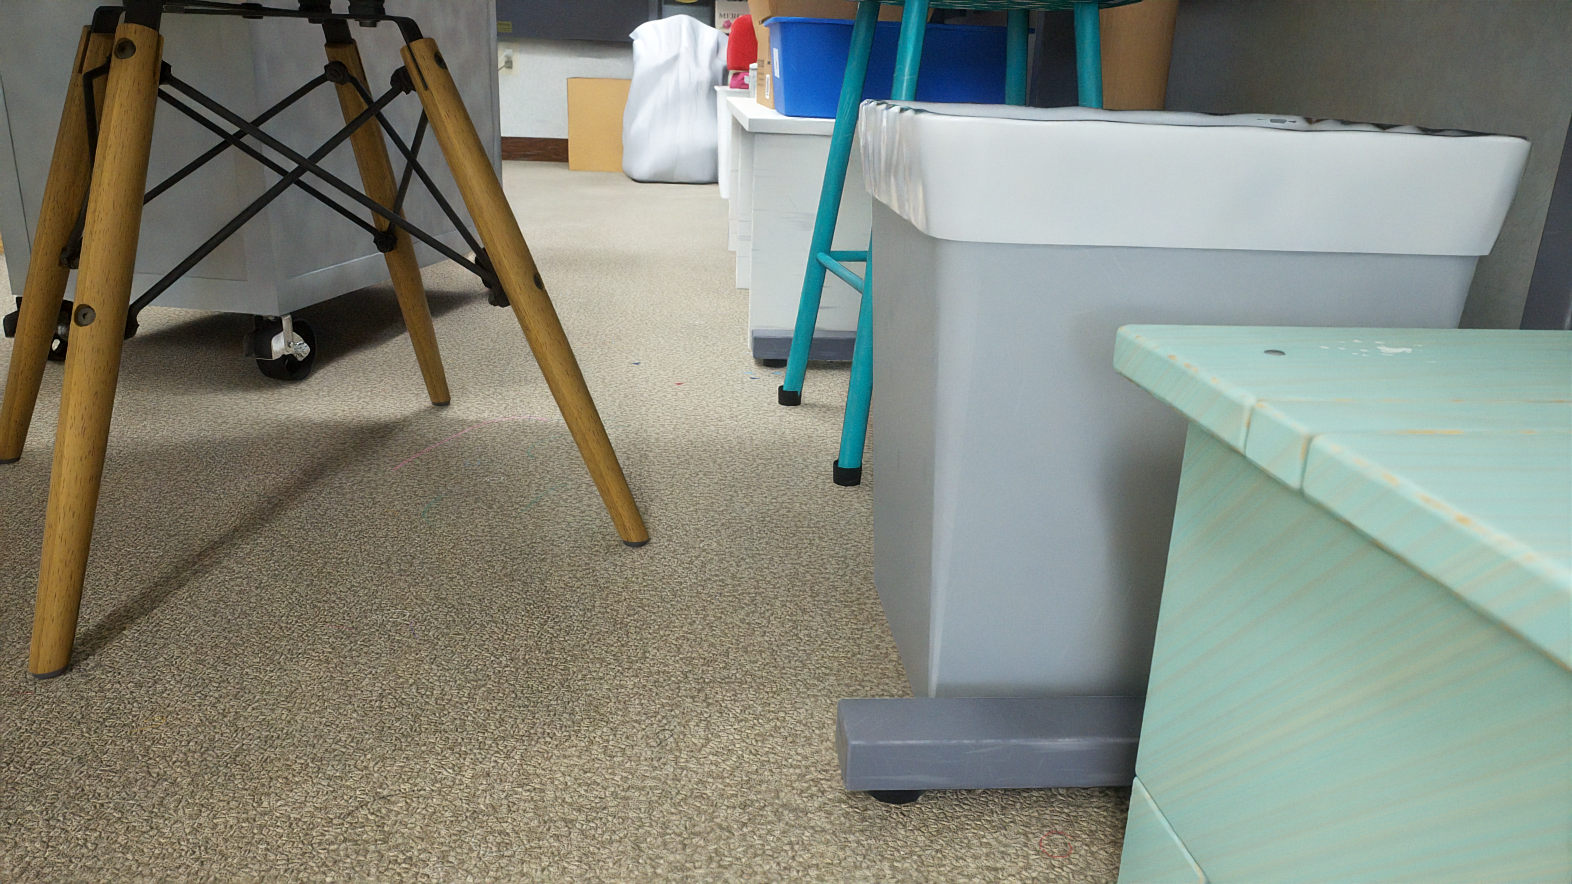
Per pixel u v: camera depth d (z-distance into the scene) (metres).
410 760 0.618
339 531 0.908
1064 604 0.632
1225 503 0.427
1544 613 0.236
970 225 0.545
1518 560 0.244
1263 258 0.565
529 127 4.195
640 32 3.533
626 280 1.996
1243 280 0.569
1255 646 0.406
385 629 0.757
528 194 3.190
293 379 1.300
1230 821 0.423
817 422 1.238
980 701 0.618
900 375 0.685
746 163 1.897
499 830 0.565
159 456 1.056
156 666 0.701
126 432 1.118
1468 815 0.301
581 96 3.848
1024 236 0.548
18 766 0.599
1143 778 0.498
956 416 0.586
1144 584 0.632
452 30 1.608
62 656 0.683
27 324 0.960
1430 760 0.315
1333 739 0.360
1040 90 1.374
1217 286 0.569
